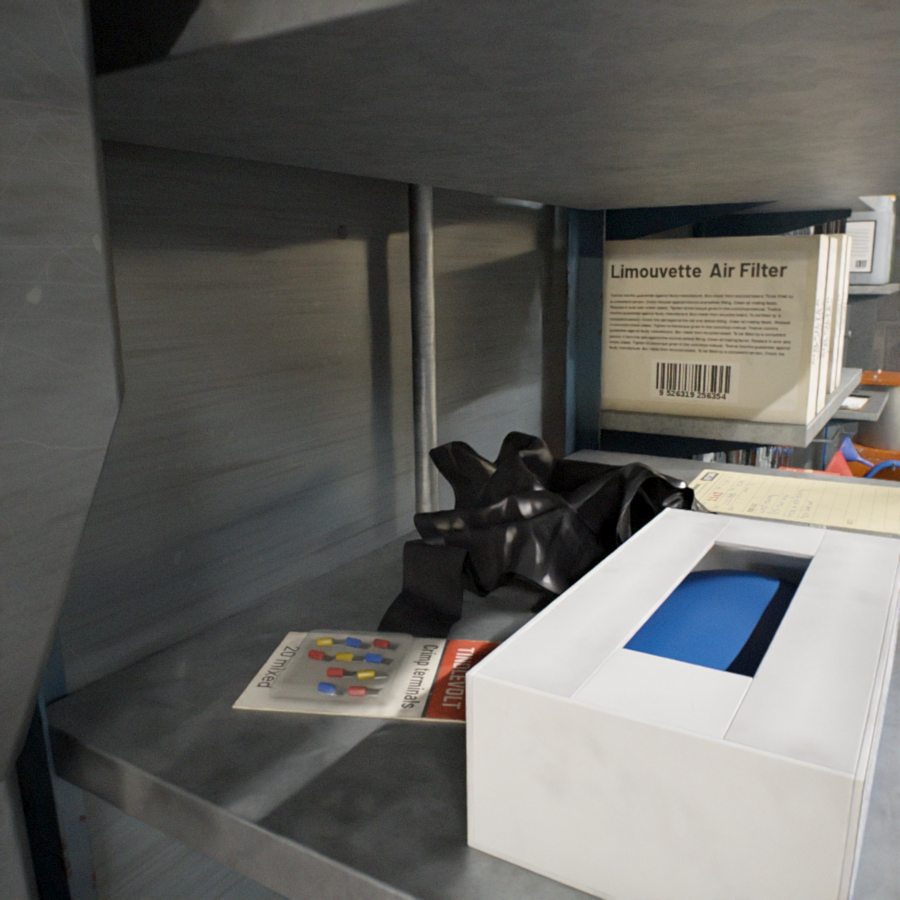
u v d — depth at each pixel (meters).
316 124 0.364
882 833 0.294
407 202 0.672
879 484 0.777
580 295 0.923
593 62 0.263
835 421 2.423
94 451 0.212
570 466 0.666
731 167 0.535
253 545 0.561
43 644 0.254
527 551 0.504
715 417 0.915
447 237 0.730
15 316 0.184
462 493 0.653
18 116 0.179
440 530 0.572
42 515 0.213
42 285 0.188
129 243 0.451
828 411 0.998
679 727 0.242
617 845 0.259
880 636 0.299
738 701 0.256
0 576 0.216
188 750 0.356
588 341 0.929
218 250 0.507
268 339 0.552
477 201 0.768
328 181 0.587
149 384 0.473
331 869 0.288
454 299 0.751
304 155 0.457
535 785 0.272
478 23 0.220
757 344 0.875
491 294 0.810
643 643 0.334
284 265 0.558
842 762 0.222
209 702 0.397
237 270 0.522
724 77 0.284
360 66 0.264
